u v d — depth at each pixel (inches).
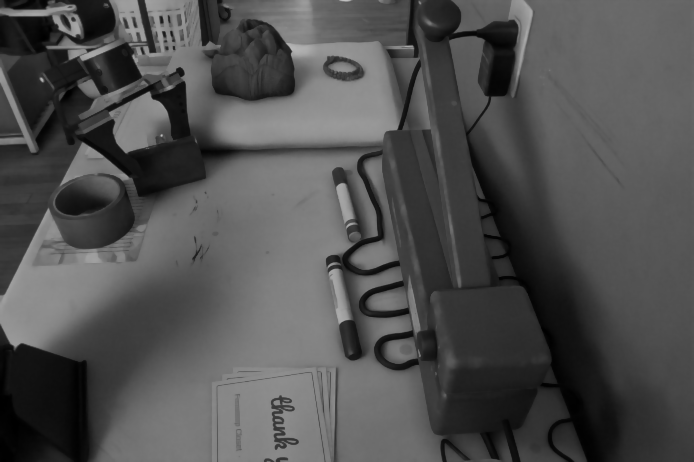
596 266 19.93
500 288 18.07
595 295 20.08
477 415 17.89
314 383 20.57
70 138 83.63
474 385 16.59
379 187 29.66
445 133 20.88
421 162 26.17
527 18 24.70
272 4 128.65
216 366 21.25
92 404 19.93
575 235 21.51
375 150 32.27
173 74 28.44
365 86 33.37
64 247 26.02
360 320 22.99
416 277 20.95
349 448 18.84
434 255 21.68
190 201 28.69
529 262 26.48
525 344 16.38
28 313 23.05
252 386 20.47
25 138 80.16
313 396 20.16
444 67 22.17
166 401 20.09
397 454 18.69
